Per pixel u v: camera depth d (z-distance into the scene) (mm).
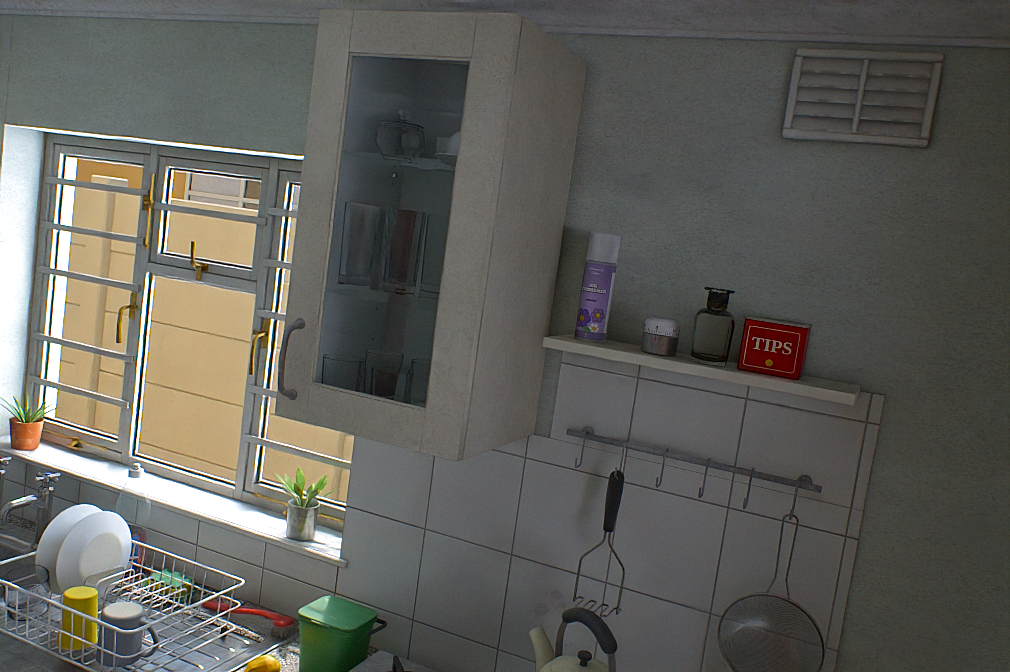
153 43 2110
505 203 1438
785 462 1538
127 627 1648
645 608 1652
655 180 1622
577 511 1701
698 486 1603
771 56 1530
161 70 2102
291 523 1997
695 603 1613
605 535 1611
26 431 2363
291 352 1567
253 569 2034
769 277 1546
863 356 1487
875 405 1475
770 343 1436
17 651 1702
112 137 2249
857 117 1463
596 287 1562
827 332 1510
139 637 1675
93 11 2174
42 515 2159
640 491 1648
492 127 1390
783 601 1549
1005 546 1411
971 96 1407
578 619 1393
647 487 1642
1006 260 1396
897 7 1406
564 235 1699
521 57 1400
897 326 1464
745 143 1554
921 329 1450
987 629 1426
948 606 1448
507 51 1375
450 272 1430
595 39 1659
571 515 1706
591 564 1693
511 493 1757
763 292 1551
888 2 1407
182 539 2120
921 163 1440
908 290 1455
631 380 1647
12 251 2414
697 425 1599
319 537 2037
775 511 1548
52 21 2246
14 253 2421
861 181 1479
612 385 1663
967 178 1414
